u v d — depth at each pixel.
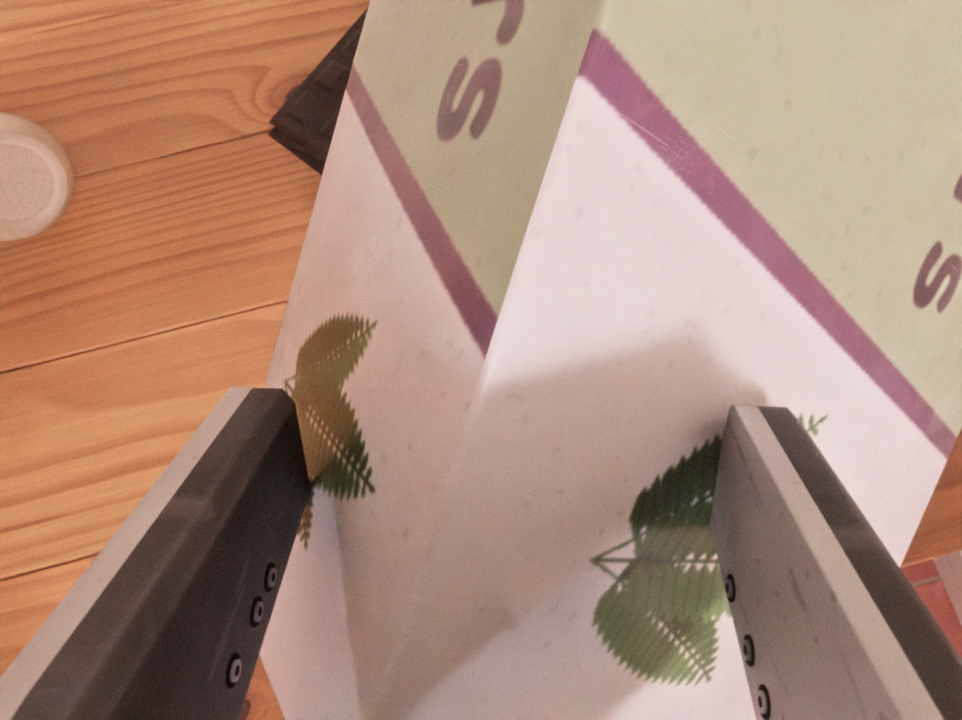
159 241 0.474
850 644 0.060
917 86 0.097
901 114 0.097
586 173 0.073
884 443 0.122
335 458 0.100
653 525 0.096
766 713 0.078
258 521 0.084
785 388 0.102
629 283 0.080
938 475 0.136
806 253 0.095
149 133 0.497
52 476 0.432
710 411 0.095
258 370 0.448
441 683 0.084
